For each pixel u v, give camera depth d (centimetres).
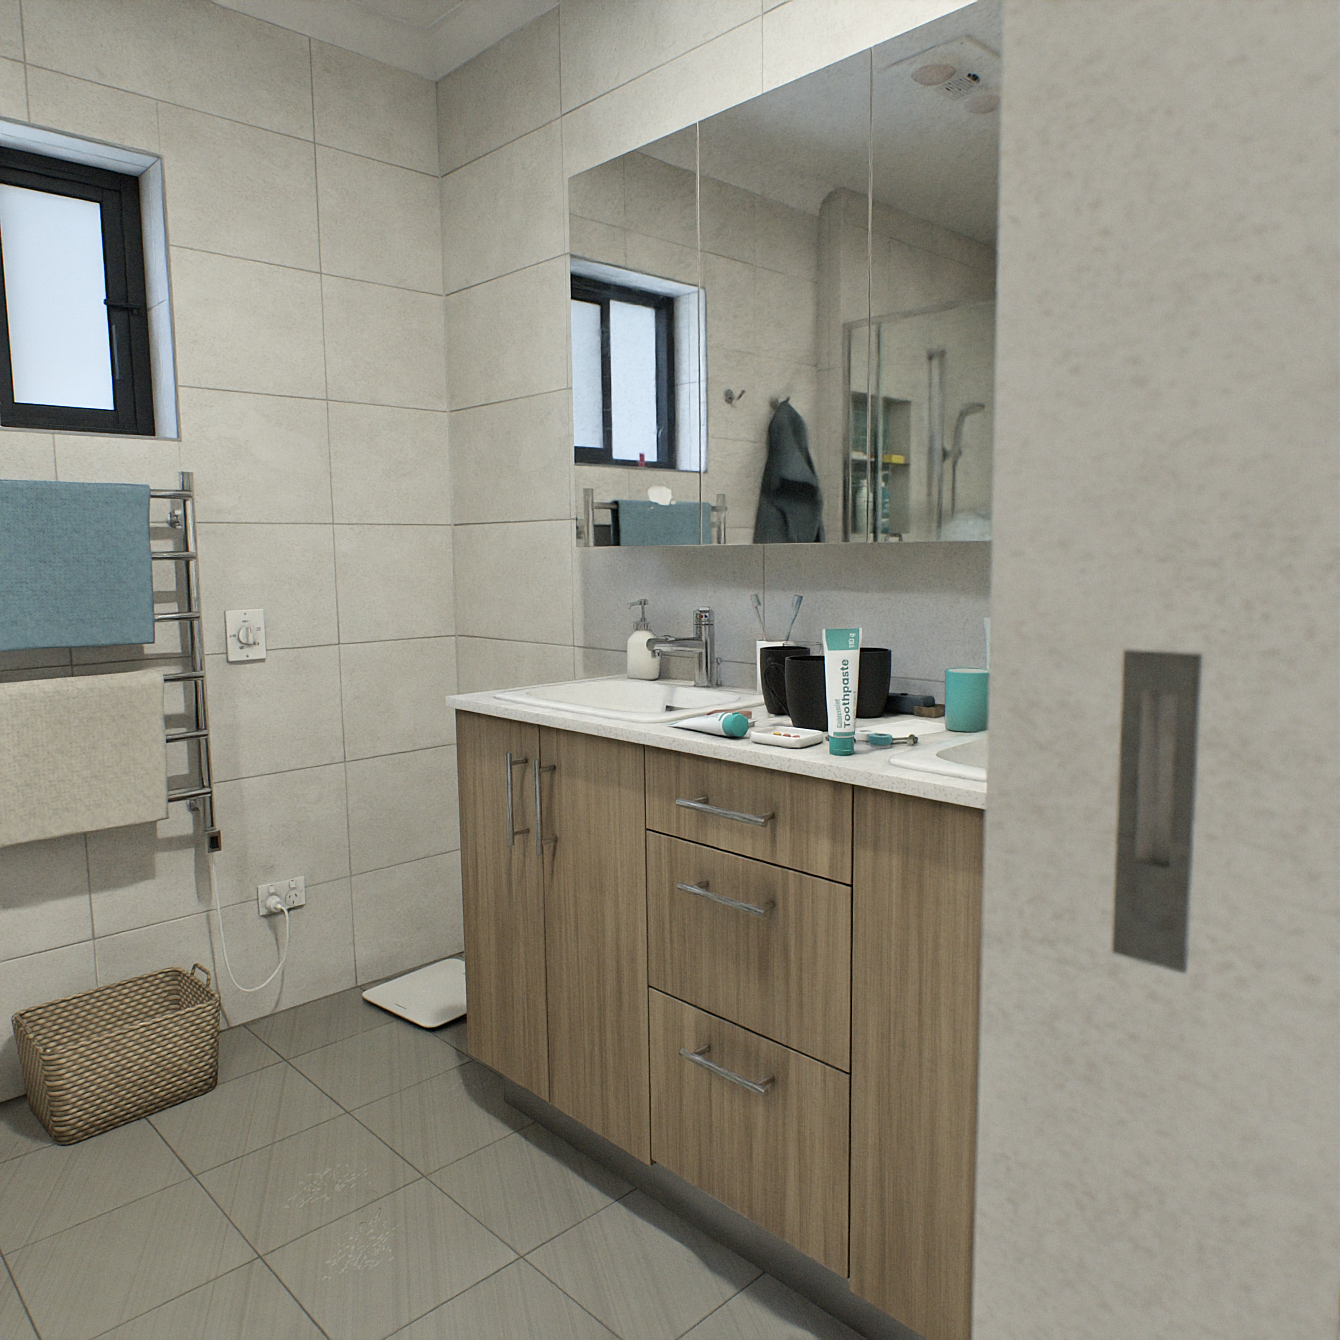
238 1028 244.7
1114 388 36.5
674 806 155.4
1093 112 36.1
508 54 241.9
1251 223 32.9
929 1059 126.0
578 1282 158.4
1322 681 32.6
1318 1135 33.8
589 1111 178.2
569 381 236.2
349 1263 163.1
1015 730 40.4
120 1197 180.6
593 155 223.5
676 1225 171.5
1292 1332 34.9
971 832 119.0
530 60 236.2
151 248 228.7
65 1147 196.0
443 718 279.8
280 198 238.5
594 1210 175.7
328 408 250.5
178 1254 165.6
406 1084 218.2
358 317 254.2
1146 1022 37.7
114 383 231.4
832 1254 140.3
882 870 128.6
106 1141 197.9
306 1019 249.2
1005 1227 42.7
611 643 233.7
